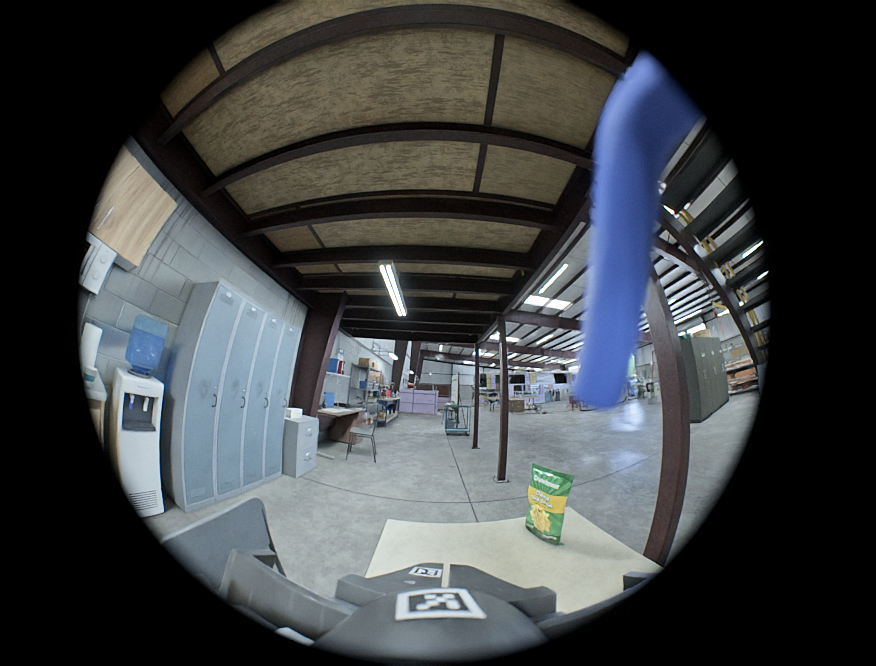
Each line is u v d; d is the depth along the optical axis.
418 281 2.623
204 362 0.913
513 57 0.448
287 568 0.452
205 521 0.148
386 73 0.593
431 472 2.407
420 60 0.529
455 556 0.332
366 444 3.510
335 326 2.925
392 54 0.493
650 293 0.548
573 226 1.173
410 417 8.097
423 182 1.316
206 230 1.083
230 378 1.145
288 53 0.313
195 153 0.674
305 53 0.398
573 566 0.194
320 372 2.604
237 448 1.072
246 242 1.590
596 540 0.250
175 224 0.763
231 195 1.194
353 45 0.420
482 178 1.235
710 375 1.709
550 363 24.479
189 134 0.519
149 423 0.444
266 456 1.388
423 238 1.920
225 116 0.557
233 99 0.480
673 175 1.999
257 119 0.677
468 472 2.401
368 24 0.275
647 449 1.672
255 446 1.282
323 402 3.253
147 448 0.354
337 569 0.573
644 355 11.459
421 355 25.579
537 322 10.829
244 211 1.411
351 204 1.505
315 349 2.807
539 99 0.631
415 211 1.373
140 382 0.428
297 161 1.062
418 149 1.062
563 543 0.295
